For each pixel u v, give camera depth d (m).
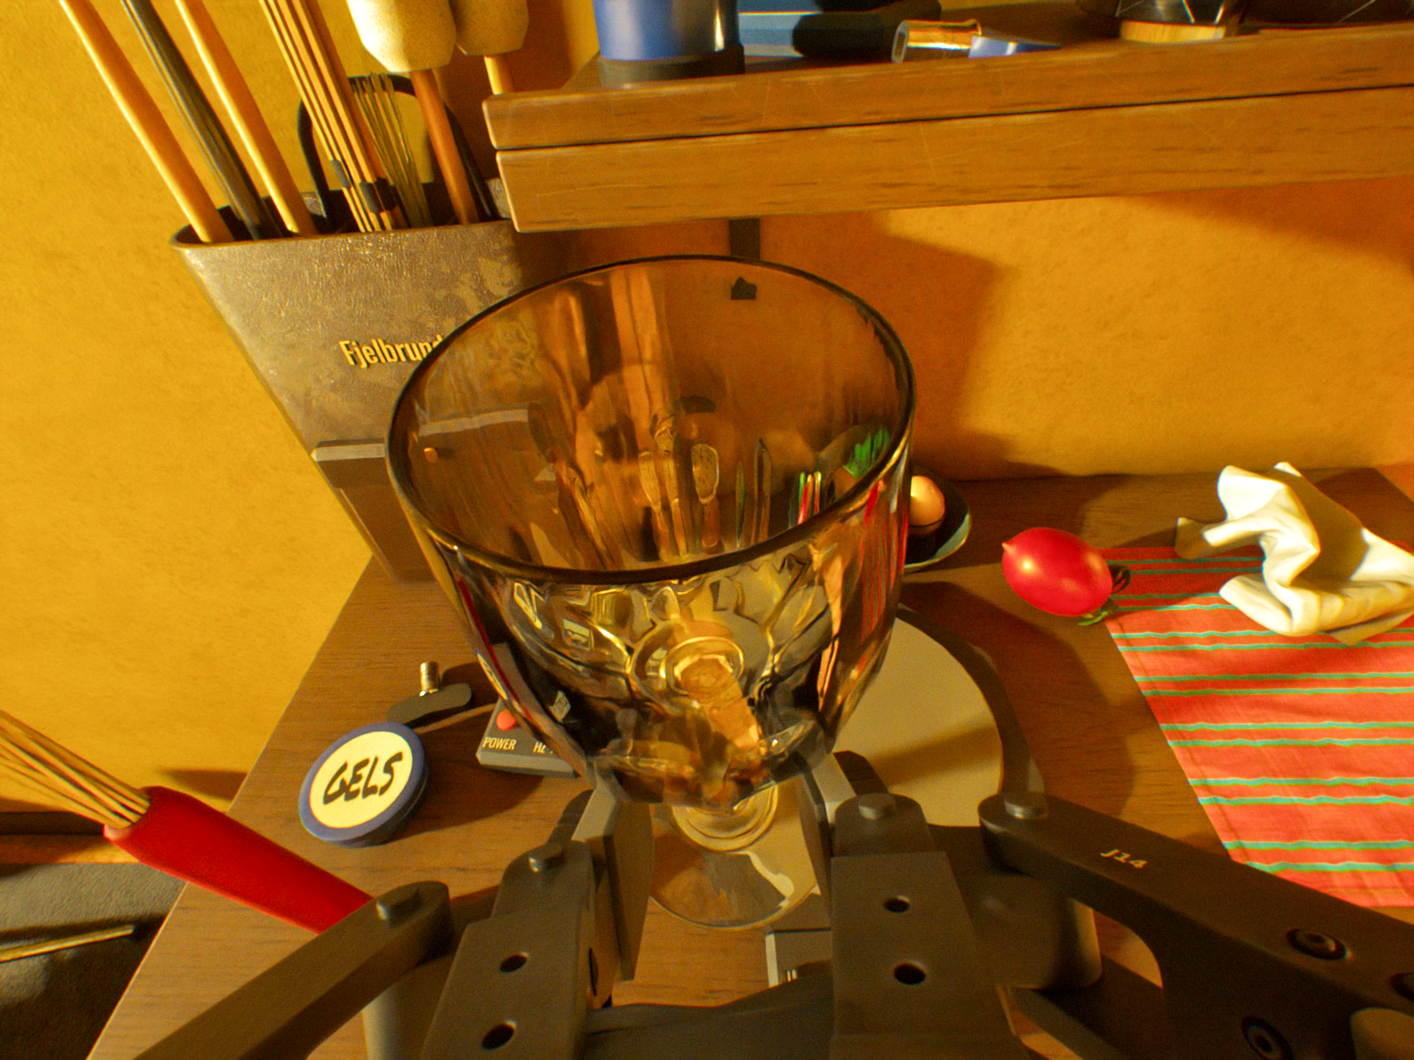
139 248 0.427
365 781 0.364
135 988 0.317
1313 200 0.388
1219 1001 0.056
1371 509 0.494
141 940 1.095
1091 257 0.416
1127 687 0.399
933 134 0.165
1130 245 0.410
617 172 0.173
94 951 1.090
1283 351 0.460
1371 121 0.160
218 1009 0.066
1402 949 0.050
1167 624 0.429
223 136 0.302
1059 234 0.406
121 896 1.152
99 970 1.068
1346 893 0.311
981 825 0.082
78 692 0.860
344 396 0.379
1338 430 0.508
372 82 0.335
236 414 0.523
